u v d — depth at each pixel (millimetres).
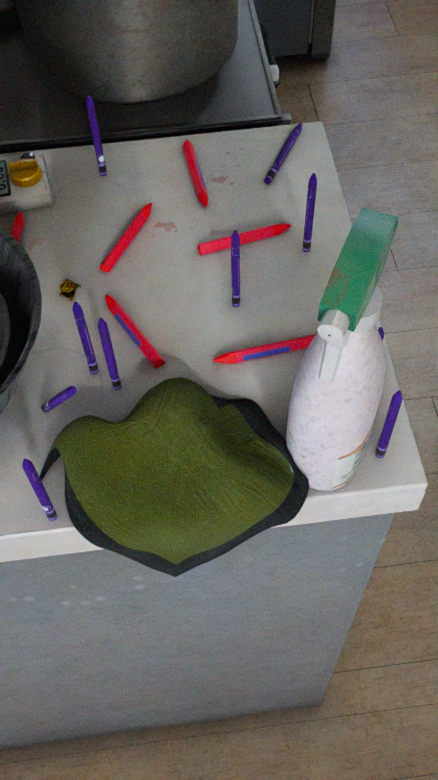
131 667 1037
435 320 1847
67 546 684
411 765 1347
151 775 1348
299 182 867
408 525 1578
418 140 2176
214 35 883
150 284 795
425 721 1384
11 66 995
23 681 1028
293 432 617
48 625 854
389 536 1566
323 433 590
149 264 809
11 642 887
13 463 691
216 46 897
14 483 680
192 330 763
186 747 1370
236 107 943
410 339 1820
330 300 470
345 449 608
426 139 2177
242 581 813
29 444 700
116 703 1196
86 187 871
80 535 668
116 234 832
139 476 666
